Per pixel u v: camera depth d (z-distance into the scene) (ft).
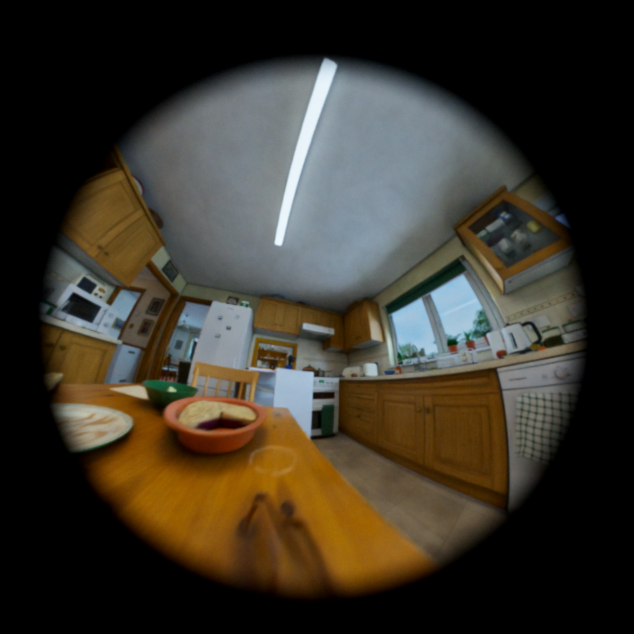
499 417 0.919
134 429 0.282
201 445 0.352
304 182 2.500
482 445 0.976
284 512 0.194
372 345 6.873
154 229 2.419
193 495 0.164
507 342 1.310
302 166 2.104
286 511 0.198
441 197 2.095
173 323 5.420
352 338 7.319
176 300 5.682
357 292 7.230
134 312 4.300
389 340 6.035
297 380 3.244
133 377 3.252
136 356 3.453
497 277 1.616
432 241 3.518
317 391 5.318
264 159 1.873
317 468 0.422
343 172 2.193
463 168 1.208
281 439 0.688
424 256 4.236
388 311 6.391
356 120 1.072
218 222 3.374
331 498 0.254
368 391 4.258
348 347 7.507
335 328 8.149
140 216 1.736
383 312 6.677
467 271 2.778
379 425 3.349
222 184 2.262
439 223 2.824
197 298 6.300
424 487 1.390
